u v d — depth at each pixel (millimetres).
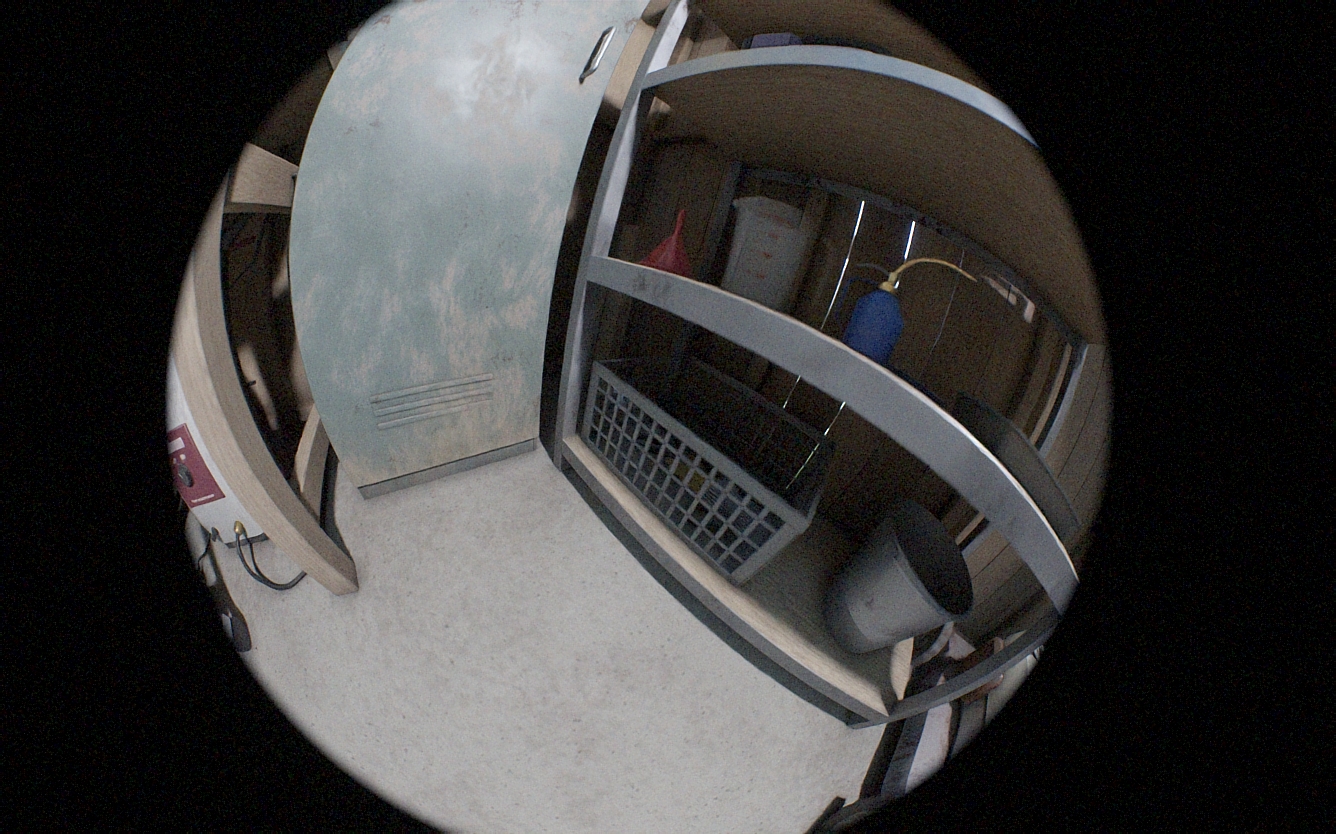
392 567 294
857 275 436
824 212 415
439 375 395
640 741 178
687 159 641
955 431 117
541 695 221
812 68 92
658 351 924
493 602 336
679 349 757
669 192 729
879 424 173
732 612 328
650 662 313
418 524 395
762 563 324
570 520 541
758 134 318
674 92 252
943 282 282
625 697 249
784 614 324
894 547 225
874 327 246
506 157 264
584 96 250
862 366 177
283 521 99
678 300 303
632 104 255
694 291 285
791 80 134
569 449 581
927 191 176
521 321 463
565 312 1003
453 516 448
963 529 279
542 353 536
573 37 137
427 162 190
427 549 362
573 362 503
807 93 146
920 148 105
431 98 116
